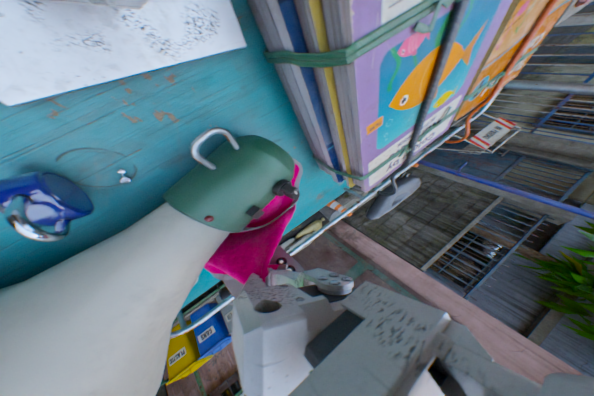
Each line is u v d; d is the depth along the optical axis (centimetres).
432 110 23.4
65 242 18.0
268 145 17.1
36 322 11.3
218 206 15.3
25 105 11.5
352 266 249.6
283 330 7.5
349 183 29.5
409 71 15.6
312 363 6.7
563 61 409.5
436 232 256.3
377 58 12.7
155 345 15.6
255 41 16.1
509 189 232.7
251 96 18.9
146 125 15.6
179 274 15.3
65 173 14.6
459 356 5.3
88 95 12.7
